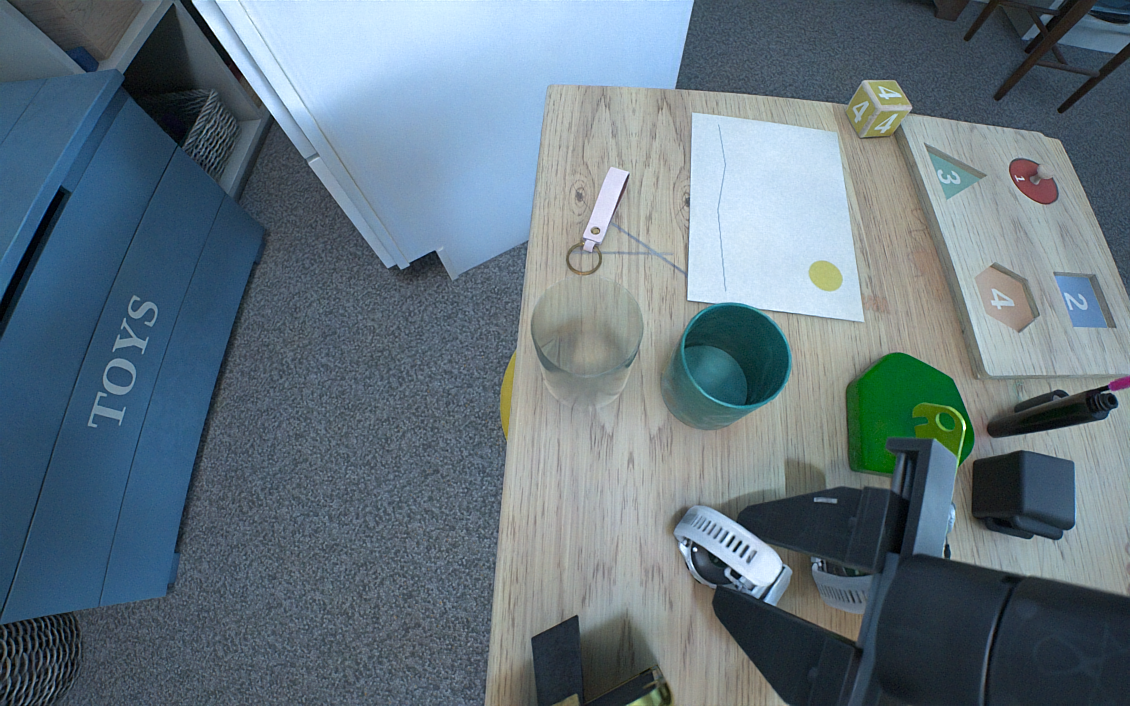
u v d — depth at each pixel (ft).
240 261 2.943
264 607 2.408
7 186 1.585
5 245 1.473
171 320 2.395
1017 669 0.340
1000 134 1.322
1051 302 1.108
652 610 0.919
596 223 1.207
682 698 0.859
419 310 3.039
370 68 1.608
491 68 1.888
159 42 2.692
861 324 1.134
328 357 2.931
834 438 1.036
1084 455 1.004
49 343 1.689
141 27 2.253
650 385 1.084
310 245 3.233
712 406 0.846
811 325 1.133
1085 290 1.150
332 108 1.662
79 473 1.839
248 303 3.078
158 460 2.323
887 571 0.535
